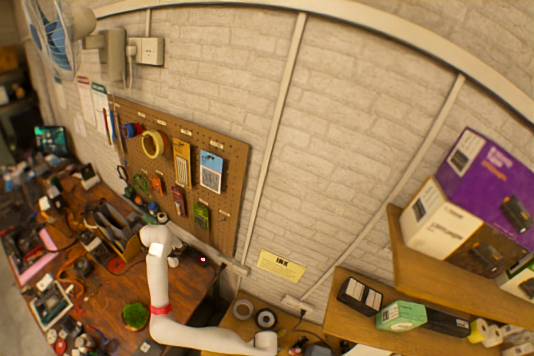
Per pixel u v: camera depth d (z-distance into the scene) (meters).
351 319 0.470
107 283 0.703
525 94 0.180
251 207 0.652
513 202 0.188
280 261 0.748
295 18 0.322
